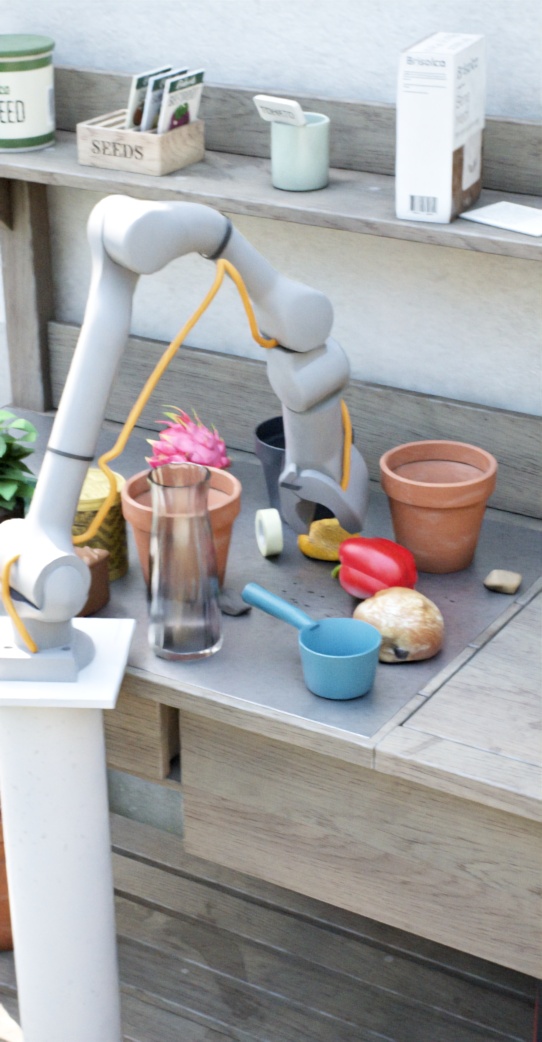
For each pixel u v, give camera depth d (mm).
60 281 2633
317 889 2002
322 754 1925
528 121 2123
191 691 1944
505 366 2303
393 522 2184
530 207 2109
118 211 1798
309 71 2293
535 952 1873
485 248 2016
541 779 1781
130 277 1838
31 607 1856
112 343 1824
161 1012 2455
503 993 2498
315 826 1969
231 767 2002
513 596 2124
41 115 2368
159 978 2518
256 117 2311
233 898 2677
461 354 2330
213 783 2025
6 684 1885
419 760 1815
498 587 2125
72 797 1954
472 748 1832
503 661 1991
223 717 1931
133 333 2598
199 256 2488
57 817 1958
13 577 1869
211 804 2039
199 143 2310
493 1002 2464
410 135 2026
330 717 1889
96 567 2081
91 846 1995
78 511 2125
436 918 1927
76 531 2138
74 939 2029
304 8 2263
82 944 2036
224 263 1851
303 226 2382
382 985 2498
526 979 2505
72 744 1928
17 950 2070
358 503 2134
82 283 2613
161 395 2558
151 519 2061
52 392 2664
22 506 2218
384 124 2220
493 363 2310
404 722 1890
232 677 1966
